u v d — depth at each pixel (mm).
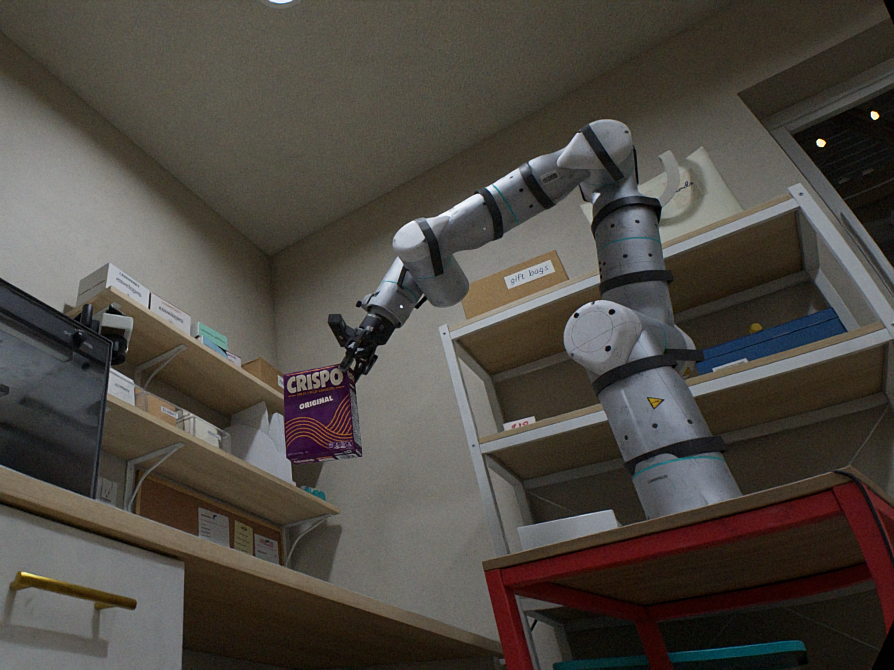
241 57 2058
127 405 1444
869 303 1085
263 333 2538
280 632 1263
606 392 1020
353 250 2512
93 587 687
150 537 756
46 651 615
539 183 1227
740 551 809
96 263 1913
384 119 2238
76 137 2090
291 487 1833
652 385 964
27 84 2000
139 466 1714
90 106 2228
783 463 1318
